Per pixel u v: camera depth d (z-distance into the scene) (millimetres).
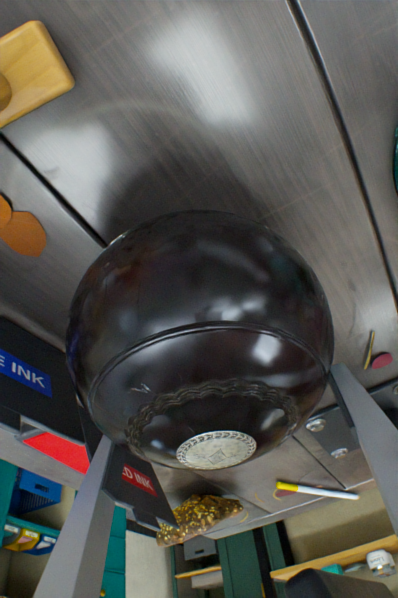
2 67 128
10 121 143
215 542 3163
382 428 114
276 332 120
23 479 1850
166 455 131
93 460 156
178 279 120
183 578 3050
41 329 242
